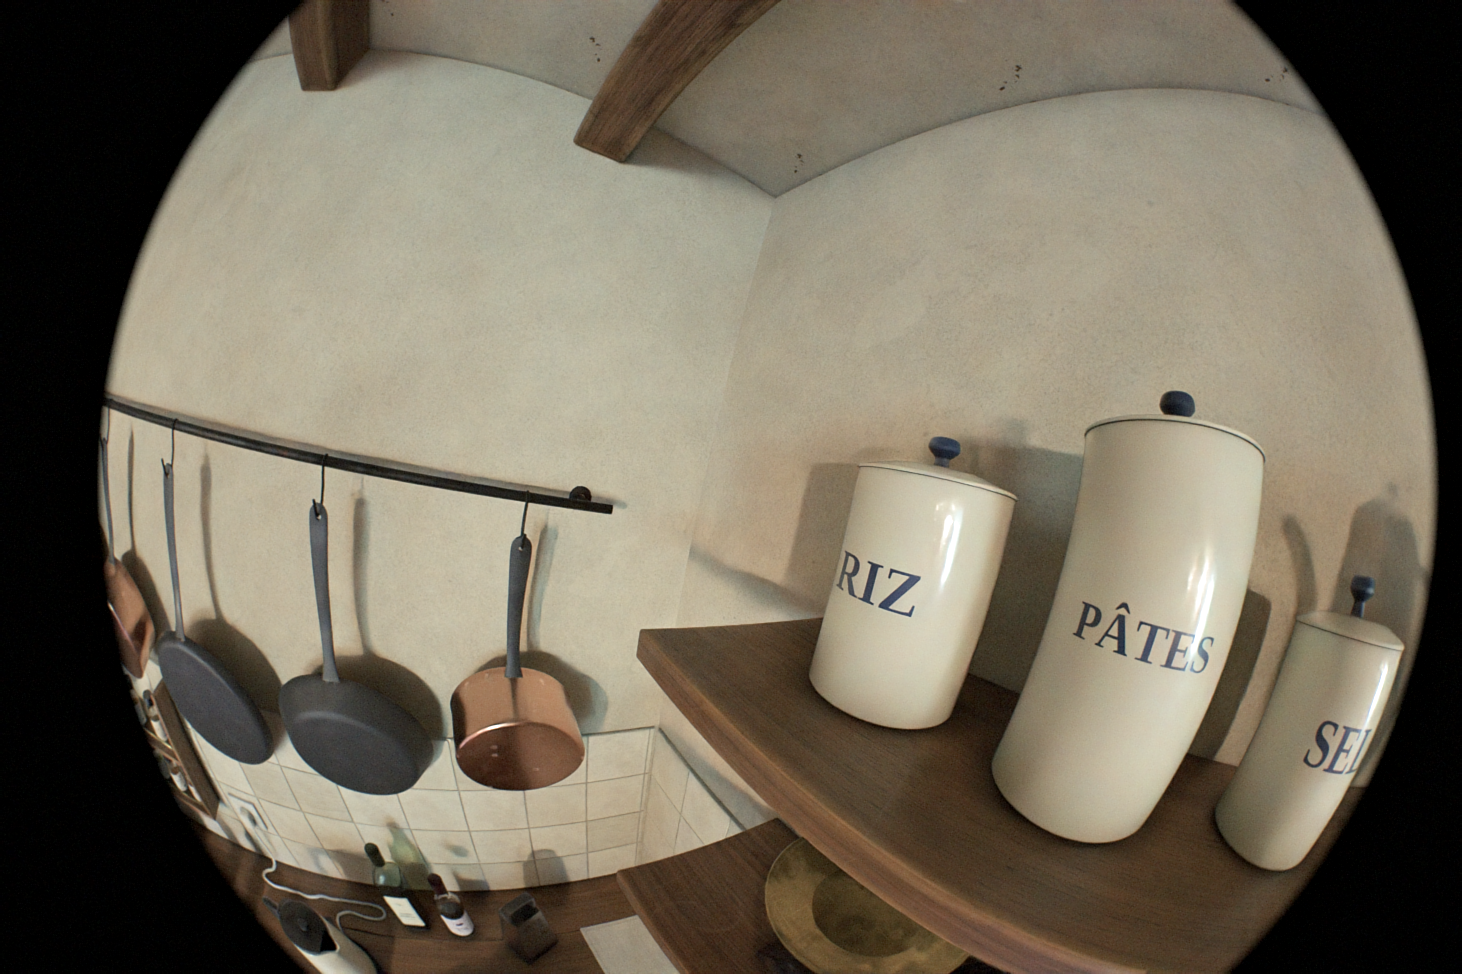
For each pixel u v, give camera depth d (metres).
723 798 0.537
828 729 0.203
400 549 0.407
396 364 0.372
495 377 0.467
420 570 0.428
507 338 0.467
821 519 0.489
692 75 0.313
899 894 0.099
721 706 0.208
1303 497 0.109
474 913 0.368
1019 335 0.326
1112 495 0.138
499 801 0.497
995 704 0.253
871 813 0.136
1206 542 0.096
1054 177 0.286
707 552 0.665
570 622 0.586
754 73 0.378
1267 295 0.124
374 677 0.374
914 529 0.214
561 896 0.535
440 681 0.449
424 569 0.432
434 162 0.321
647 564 0.662
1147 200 0.208
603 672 0.632
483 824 0.471
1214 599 0.091
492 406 0.472
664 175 0.552
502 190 0.404
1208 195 0.150
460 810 0.444
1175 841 0.071
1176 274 0.199
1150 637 0.106
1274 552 0.128
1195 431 0.102
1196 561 0.098
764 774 0.166
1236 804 0.057
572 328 0.524
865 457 0.453
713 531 0.661
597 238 0.514
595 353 0.553
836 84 0.377
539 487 0.533
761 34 0.303
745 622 0.565
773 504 0.559
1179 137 0.153
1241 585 0.087
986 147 0.350
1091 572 0.142
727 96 0.431
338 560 0.341
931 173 0.416
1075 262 0.279
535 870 0.535
